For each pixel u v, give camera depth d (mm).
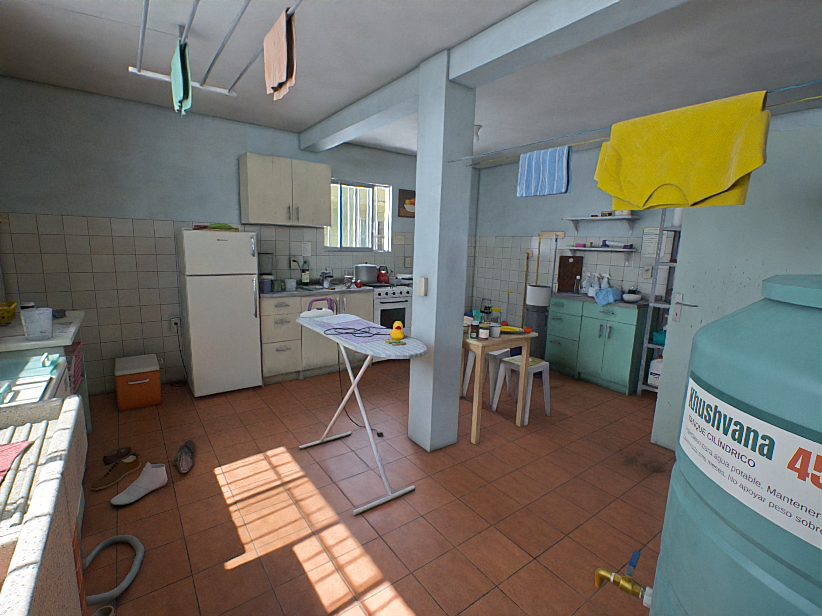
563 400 3550
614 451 2683
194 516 1934
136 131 3245
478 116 3314
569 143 4080
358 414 3130
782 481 611
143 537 1790
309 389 3620
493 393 3370
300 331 3757
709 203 1307
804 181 2098
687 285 2558
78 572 1202
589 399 3593
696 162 1307
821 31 1898
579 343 4033
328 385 3735
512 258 5235
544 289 4005
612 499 2168
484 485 2257
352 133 3373
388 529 1888
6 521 805
